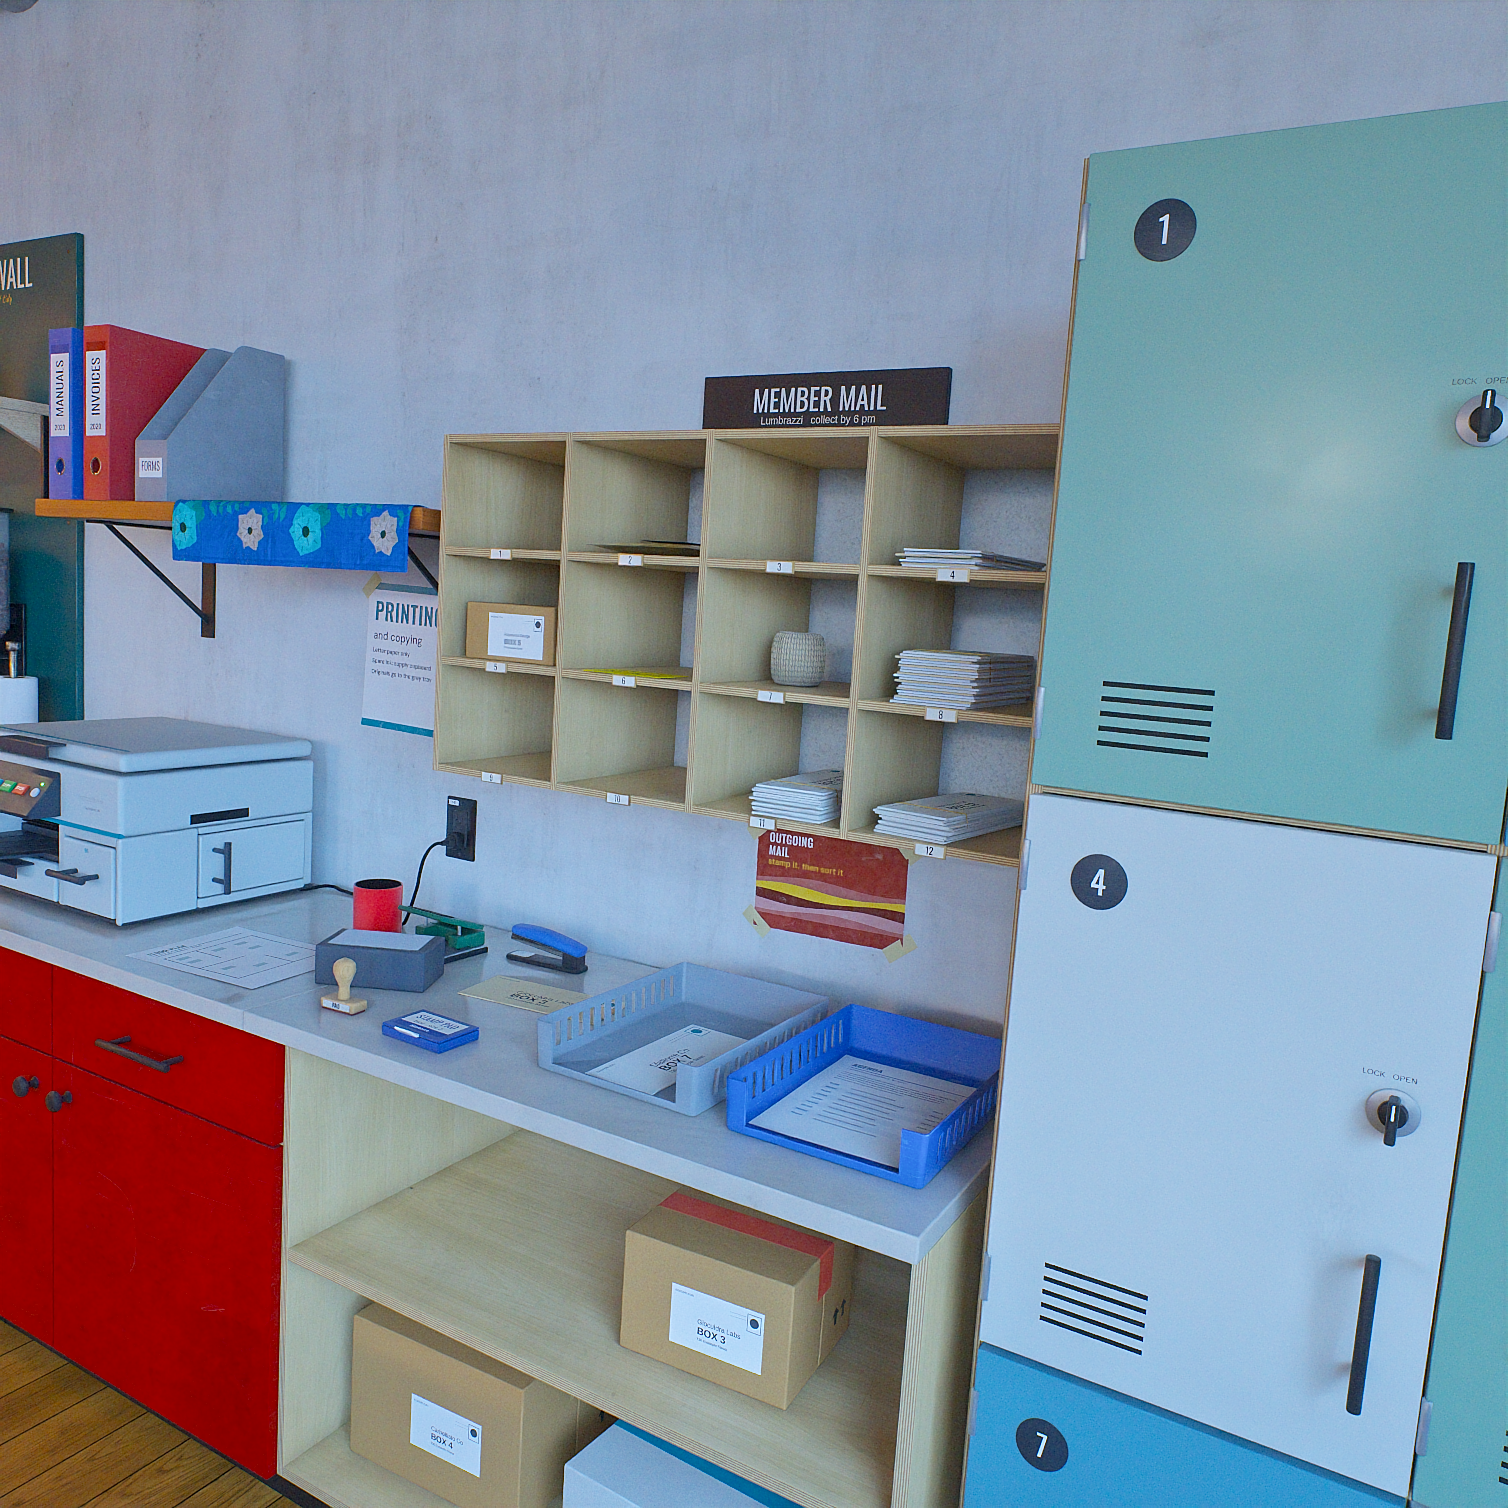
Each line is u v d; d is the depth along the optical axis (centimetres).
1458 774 99.4
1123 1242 116.0
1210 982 110.3
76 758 206.9
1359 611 102.1
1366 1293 101.6
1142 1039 113.8
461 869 226.5
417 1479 176.0
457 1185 195.8
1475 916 99.5
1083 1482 119.7
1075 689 114.6
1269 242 103.6
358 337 230.2
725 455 159.5
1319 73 146.5
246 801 222.2
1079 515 113.3
